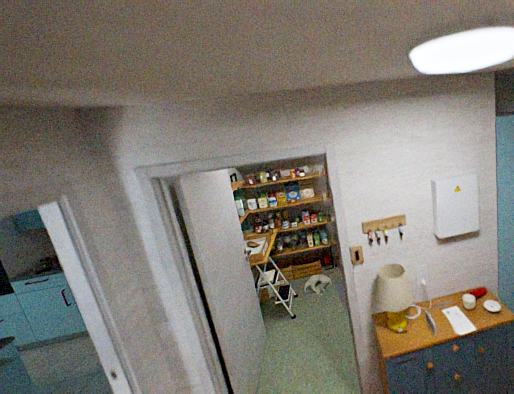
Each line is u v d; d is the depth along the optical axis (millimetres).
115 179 1404
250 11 452
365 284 1838
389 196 1753
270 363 2570
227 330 1916
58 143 1190
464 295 1869
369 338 1928
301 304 3360
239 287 2307
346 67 1041
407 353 1592
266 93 1481
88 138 1345
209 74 886
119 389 1372
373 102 1616
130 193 1431
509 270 2123
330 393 2221
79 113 1318
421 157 1750
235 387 1935
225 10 438
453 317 1775
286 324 3051
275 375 2439
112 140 1368
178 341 1636
